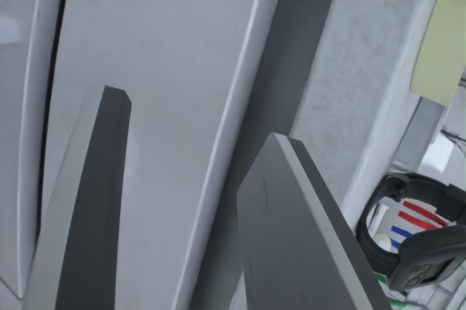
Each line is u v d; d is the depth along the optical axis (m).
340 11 0.125
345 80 0.129
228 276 0.226
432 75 0.149
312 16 0.175
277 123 0.193
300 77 0.183
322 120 0.135
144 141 0.178
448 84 0.147
